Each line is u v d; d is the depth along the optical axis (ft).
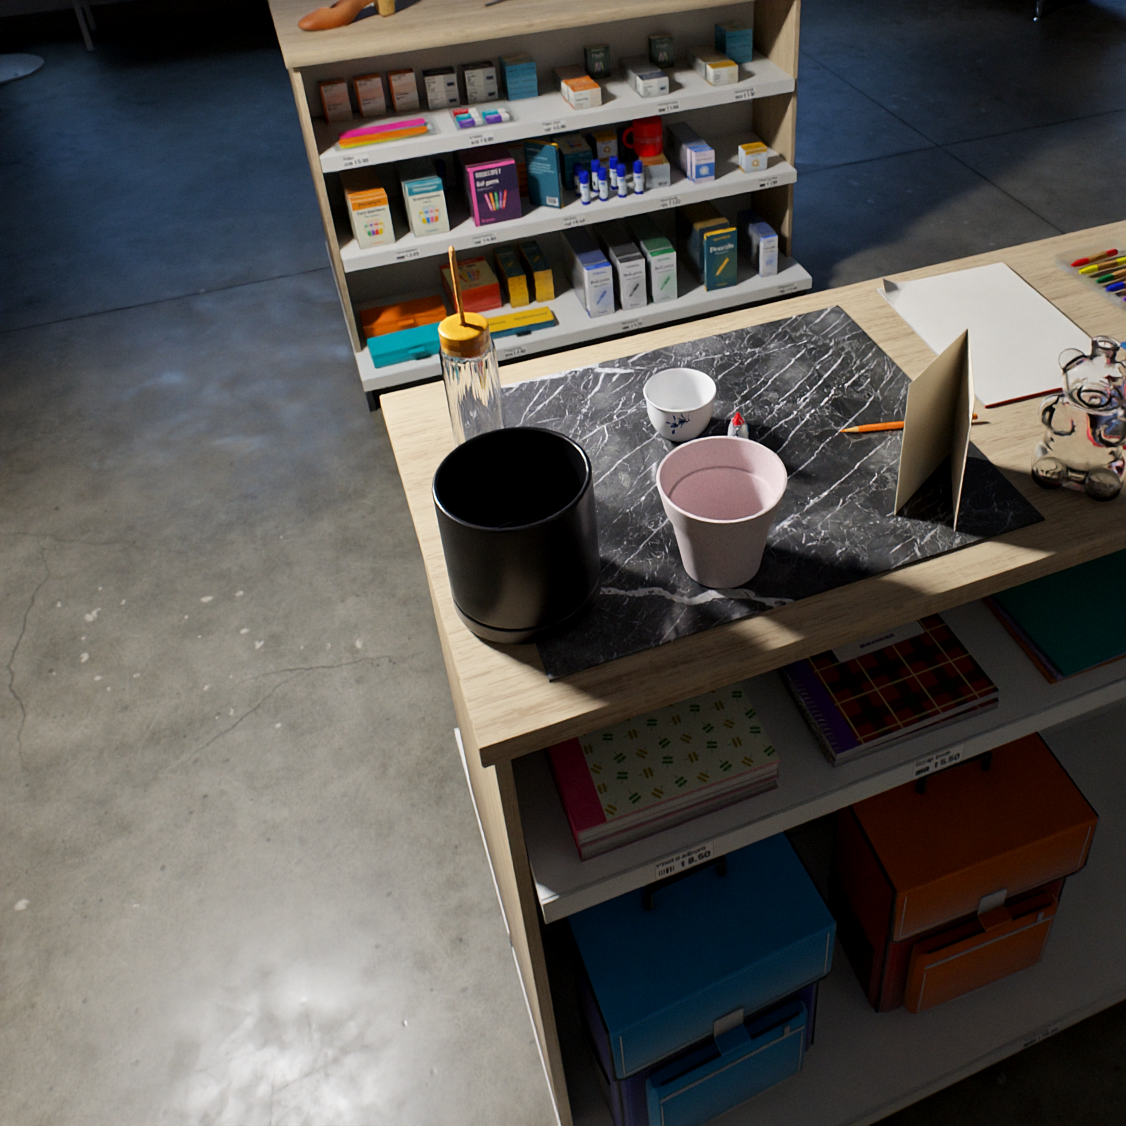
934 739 4.076
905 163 13.698
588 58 9.929
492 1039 5.490
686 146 10.126
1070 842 4.807
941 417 4.088
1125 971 5.322
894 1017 5.171
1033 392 4.616
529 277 10.549
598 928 4.428
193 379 10.194
